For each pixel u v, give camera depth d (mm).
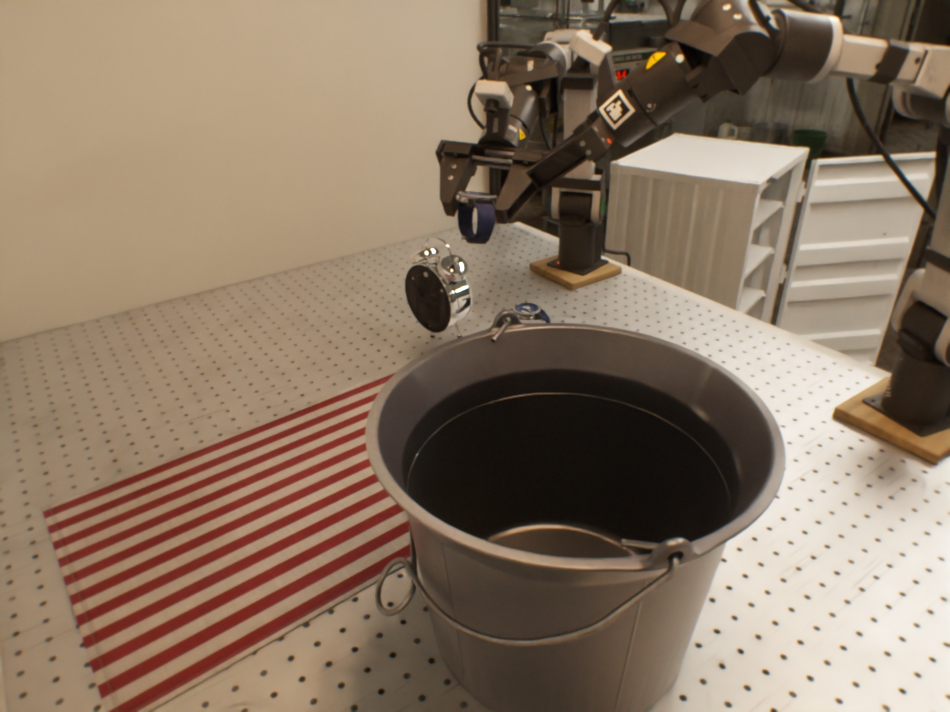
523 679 505
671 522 645
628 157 2230
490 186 1601
